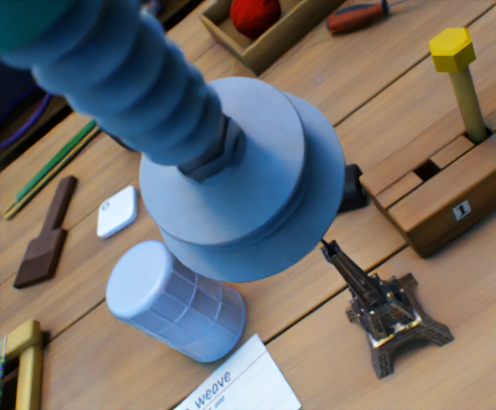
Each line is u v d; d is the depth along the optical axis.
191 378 0.408
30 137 3.090
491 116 0.339
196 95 0.066
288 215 0.086
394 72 0.486
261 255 0.090
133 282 0.352
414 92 0.455
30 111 2.669
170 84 0.061
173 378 0.419
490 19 0.455
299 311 0.387
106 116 0.063
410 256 0.362
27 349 0.533
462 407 0.287
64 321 0.551
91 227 0.635
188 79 0.067
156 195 0.089
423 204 0.329
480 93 0.356
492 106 0.344
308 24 0.606
